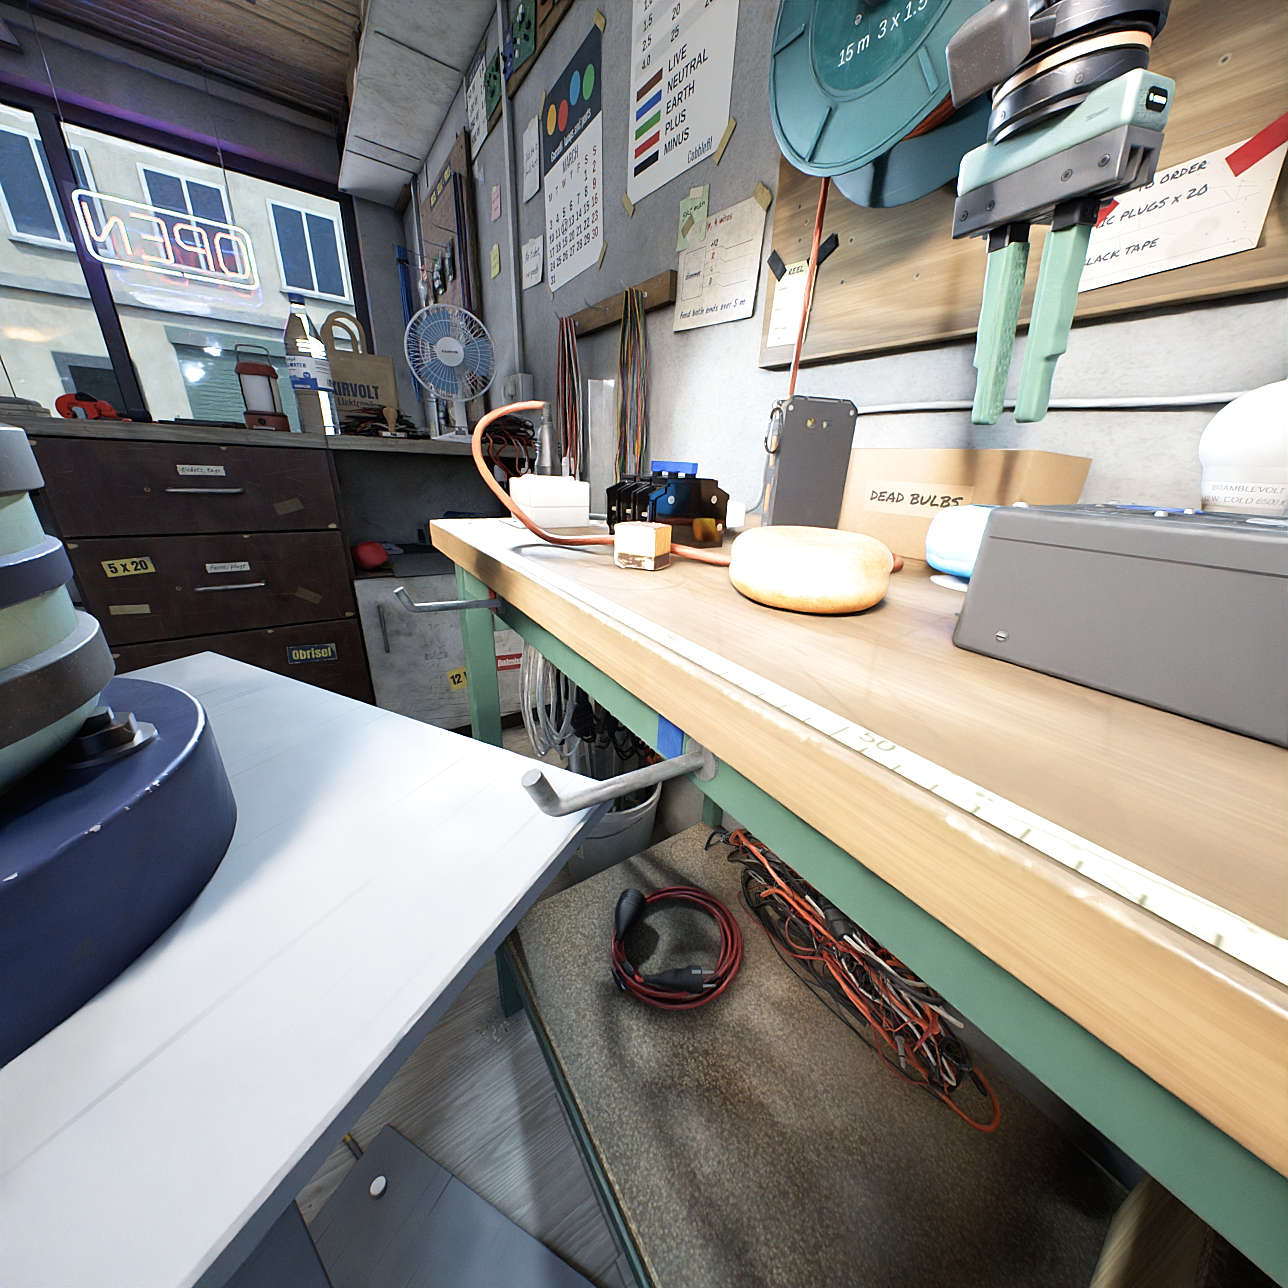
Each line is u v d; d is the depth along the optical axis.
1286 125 0.338
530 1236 0.584
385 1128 0.670
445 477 1.714
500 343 1.631
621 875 0.874
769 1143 0.537
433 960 0.142
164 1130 0.104
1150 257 0.399
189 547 1.024
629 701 0.274
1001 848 0.105
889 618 0.265
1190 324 0.401
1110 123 0.223
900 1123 0.560
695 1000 0.670
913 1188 0.509
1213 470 0.338
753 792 0.199
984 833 0.108
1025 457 0.373
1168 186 0.385
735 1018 0.657
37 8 1.667
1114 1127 0.113
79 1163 0.099
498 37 1.284
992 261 0.287
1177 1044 0.085
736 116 0.725
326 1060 0.117
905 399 0.595
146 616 1.019
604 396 0.661
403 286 2.360
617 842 0.993
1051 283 0.267
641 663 0.215
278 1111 0.108
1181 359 0.408
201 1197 0.095
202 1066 0.115
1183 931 0.087
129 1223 0.092
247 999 0.129
